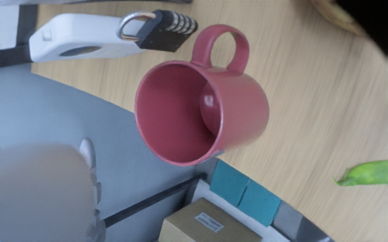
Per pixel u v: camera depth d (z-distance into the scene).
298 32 0.153
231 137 0.178
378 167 0.154
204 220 1.185
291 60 0.173
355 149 0.168
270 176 0.244
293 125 0.204
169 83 0.209
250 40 0.189
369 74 0.126
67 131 0.677
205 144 0.245
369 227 0.183
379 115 0.137
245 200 1.001
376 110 0.137
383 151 0.147
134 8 0.249
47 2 0.251
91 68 0.349
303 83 0.177
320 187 0.209
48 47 0.190
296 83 0.182
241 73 0.196
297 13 0.141
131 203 1.137
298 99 0.188
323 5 0.094
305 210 0.230
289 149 0.217
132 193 1.097
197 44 0.153
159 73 0.185
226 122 0.161
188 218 1.177
